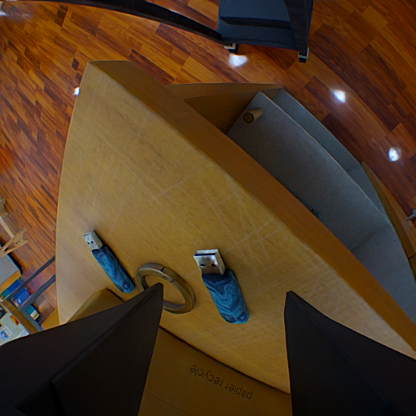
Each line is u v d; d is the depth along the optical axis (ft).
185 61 2.981
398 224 1.354
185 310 0.445
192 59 2.934
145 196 0.349
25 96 4.559
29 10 3.165
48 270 10.170
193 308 0.463
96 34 3.135
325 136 2.512
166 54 3.006
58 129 4.633
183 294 0.415
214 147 0.304
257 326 0.418
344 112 2.598
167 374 0.486
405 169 2.589
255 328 0.424
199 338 0.533
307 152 1.397
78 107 0.311
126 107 0.282
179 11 2.594
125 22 2.890
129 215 0.386
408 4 1.517
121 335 0.184
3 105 5.169
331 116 2.691
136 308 0.223
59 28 3.253
